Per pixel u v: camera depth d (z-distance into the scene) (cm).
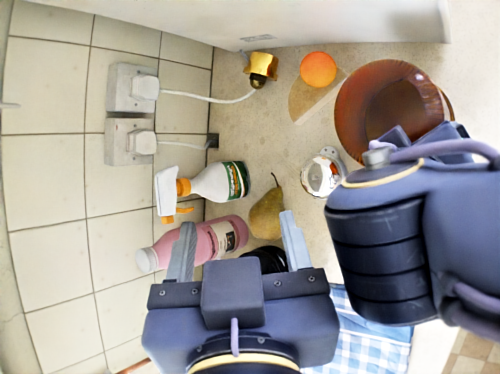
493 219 8.2
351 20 39.1
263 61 56.4
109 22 48.7
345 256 13.8
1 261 39.7
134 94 50.2
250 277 16.0
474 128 41.0
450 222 9.6
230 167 63.3
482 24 37.6
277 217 58.1
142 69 52.5
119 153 51.9
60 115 45.2
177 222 70.8
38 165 43.4
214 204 75.1
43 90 41.9
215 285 15.7
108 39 49.4
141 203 61.9
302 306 16.5
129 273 61.4
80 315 52.2
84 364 53.0
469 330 8.2
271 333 15.2
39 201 44.3
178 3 37.0
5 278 40.3
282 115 61.7
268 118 63.7
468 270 8.6
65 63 44.0
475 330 8.0
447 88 42.8
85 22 45.0
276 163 63.6
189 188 55.0
